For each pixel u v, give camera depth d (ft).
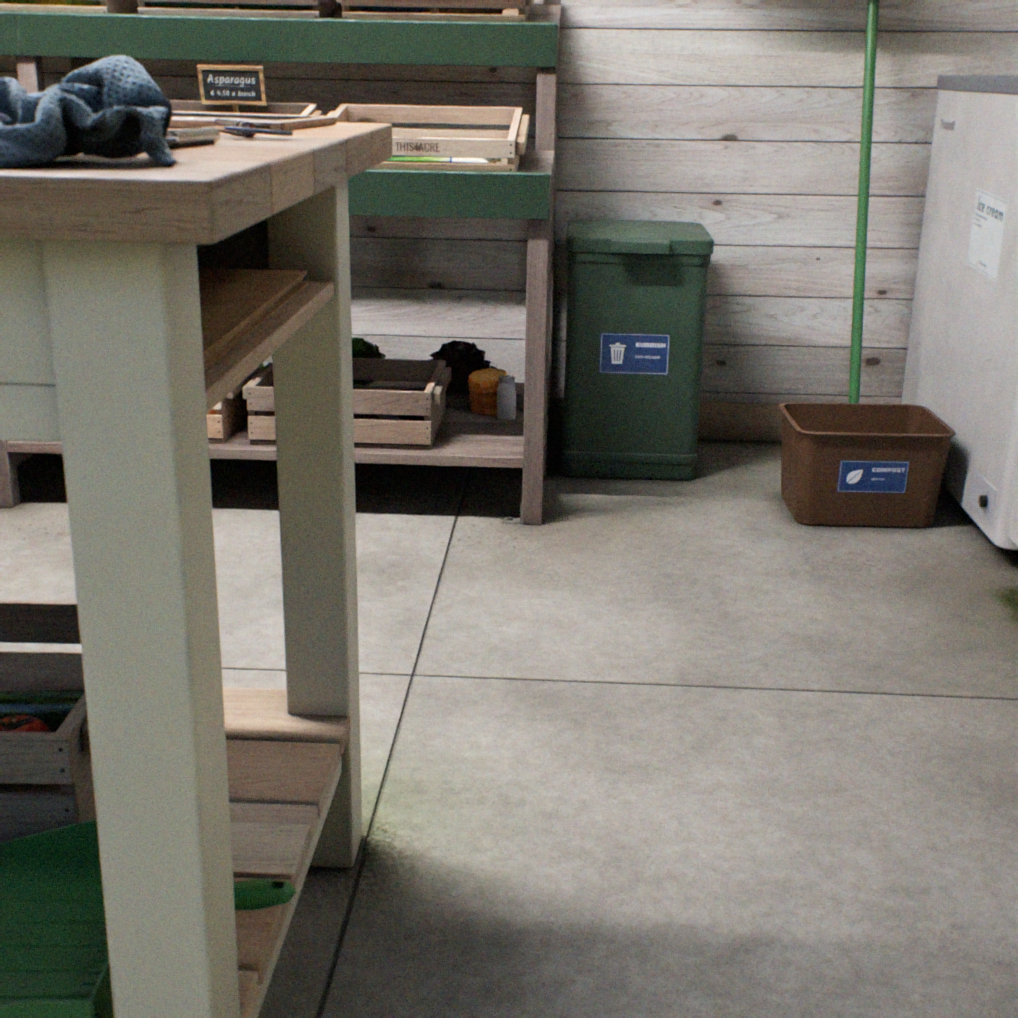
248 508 8.928
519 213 7.999
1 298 2.520
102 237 2.309
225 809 3.028
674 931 4.639
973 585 7.801
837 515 8.721
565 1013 4.232
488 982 4.367
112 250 2.446
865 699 6.367
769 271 10.346
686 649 6.876
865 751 5.882
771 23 9.774
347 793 4.857
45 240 2.447
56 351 2.514
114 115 2.443
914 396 10.033
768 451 10.458
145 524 2.616
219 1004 3.041
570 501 9.181
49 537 8.331
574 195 10.241
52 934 3.539
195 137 3.093
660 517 8.884
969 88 8.923
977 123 8.712
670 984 4.374
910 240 10.214
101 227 2.303
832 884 4.923
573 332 9.364
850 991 4.360
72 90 2.638
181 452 2.592
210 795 2.894
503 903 4.775
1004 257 8.061
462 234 10.383
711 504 9.166
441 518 8.794
